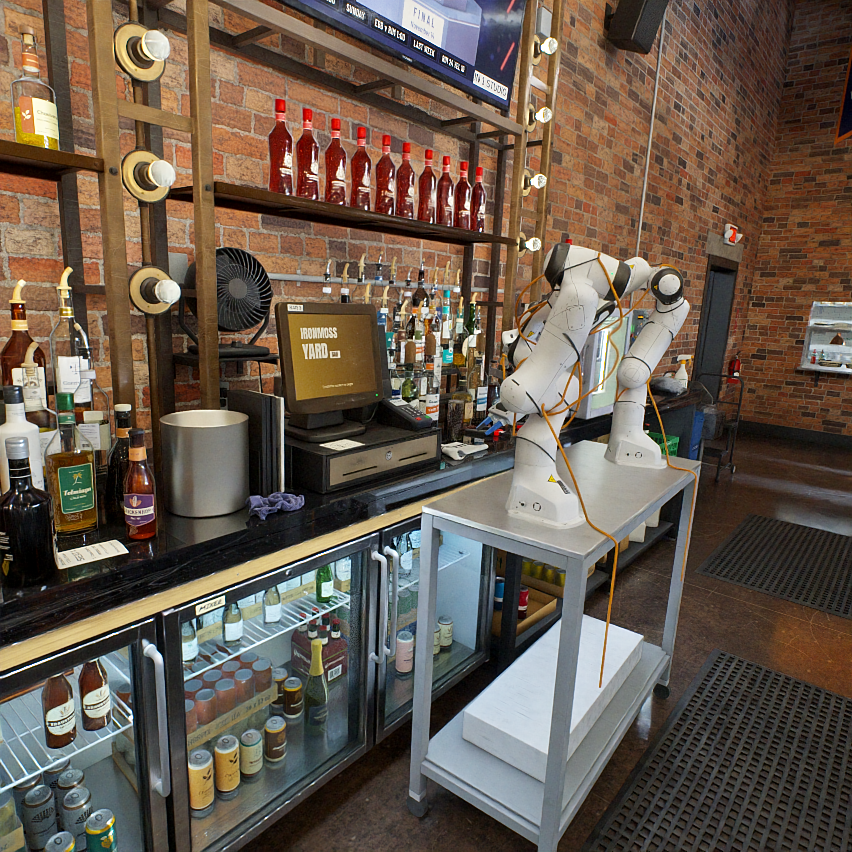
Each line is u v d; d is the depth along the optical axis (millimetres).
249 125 2032
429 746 1872
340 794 1947
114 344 1506
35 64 1349
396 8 2014
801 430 7699
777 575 3705
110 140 1413
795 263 7497
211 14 1871
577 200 3866
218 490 1380
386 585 1871
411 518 1923
